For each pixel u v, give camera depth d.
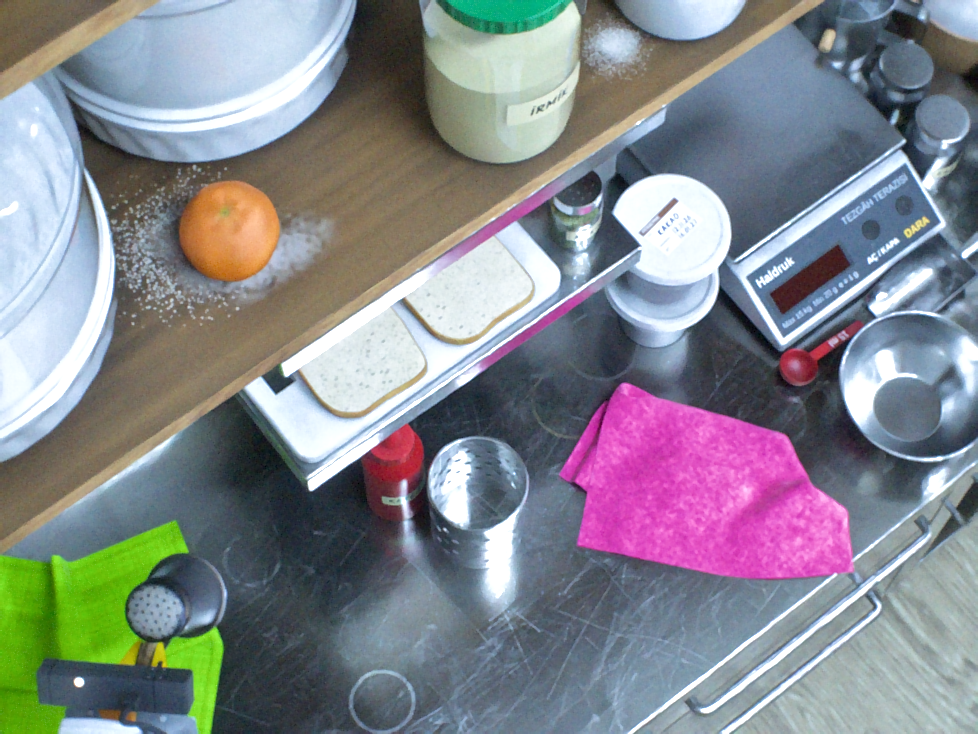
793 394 2.053
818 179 2.052
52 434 1.188
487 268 1.768
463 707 1.912
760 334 2.080
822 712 2.796
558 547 1.980
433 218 1.254
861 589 2.151
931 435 2.036
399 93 1.290
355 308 1.241
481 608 1.952
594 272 1.801
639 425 2.015
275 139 1.274
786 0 1.329
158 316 1.222
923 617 2.856
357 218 1.252
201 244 1.191
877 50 2.228
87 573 1.954
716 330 2.080
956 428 2.024
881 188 2.081
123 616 1.937
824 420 2.042
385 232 1.249
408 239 1.247
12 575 1.950
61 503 1.176
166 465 2.004
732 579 1.971
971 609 2.863
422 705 1.911
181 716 1.555
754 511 1.983
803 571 1.971
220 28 1.129
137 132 1.219
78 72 1.193
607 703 1.917
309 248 1.243
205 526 1.979
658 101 1.299
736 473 2.001
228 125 1.215
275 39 1.170
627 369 2.060
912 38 2.217
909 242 2.090
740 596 1.964
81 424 1.191
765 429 2.021
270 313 1.224
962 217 2.144
